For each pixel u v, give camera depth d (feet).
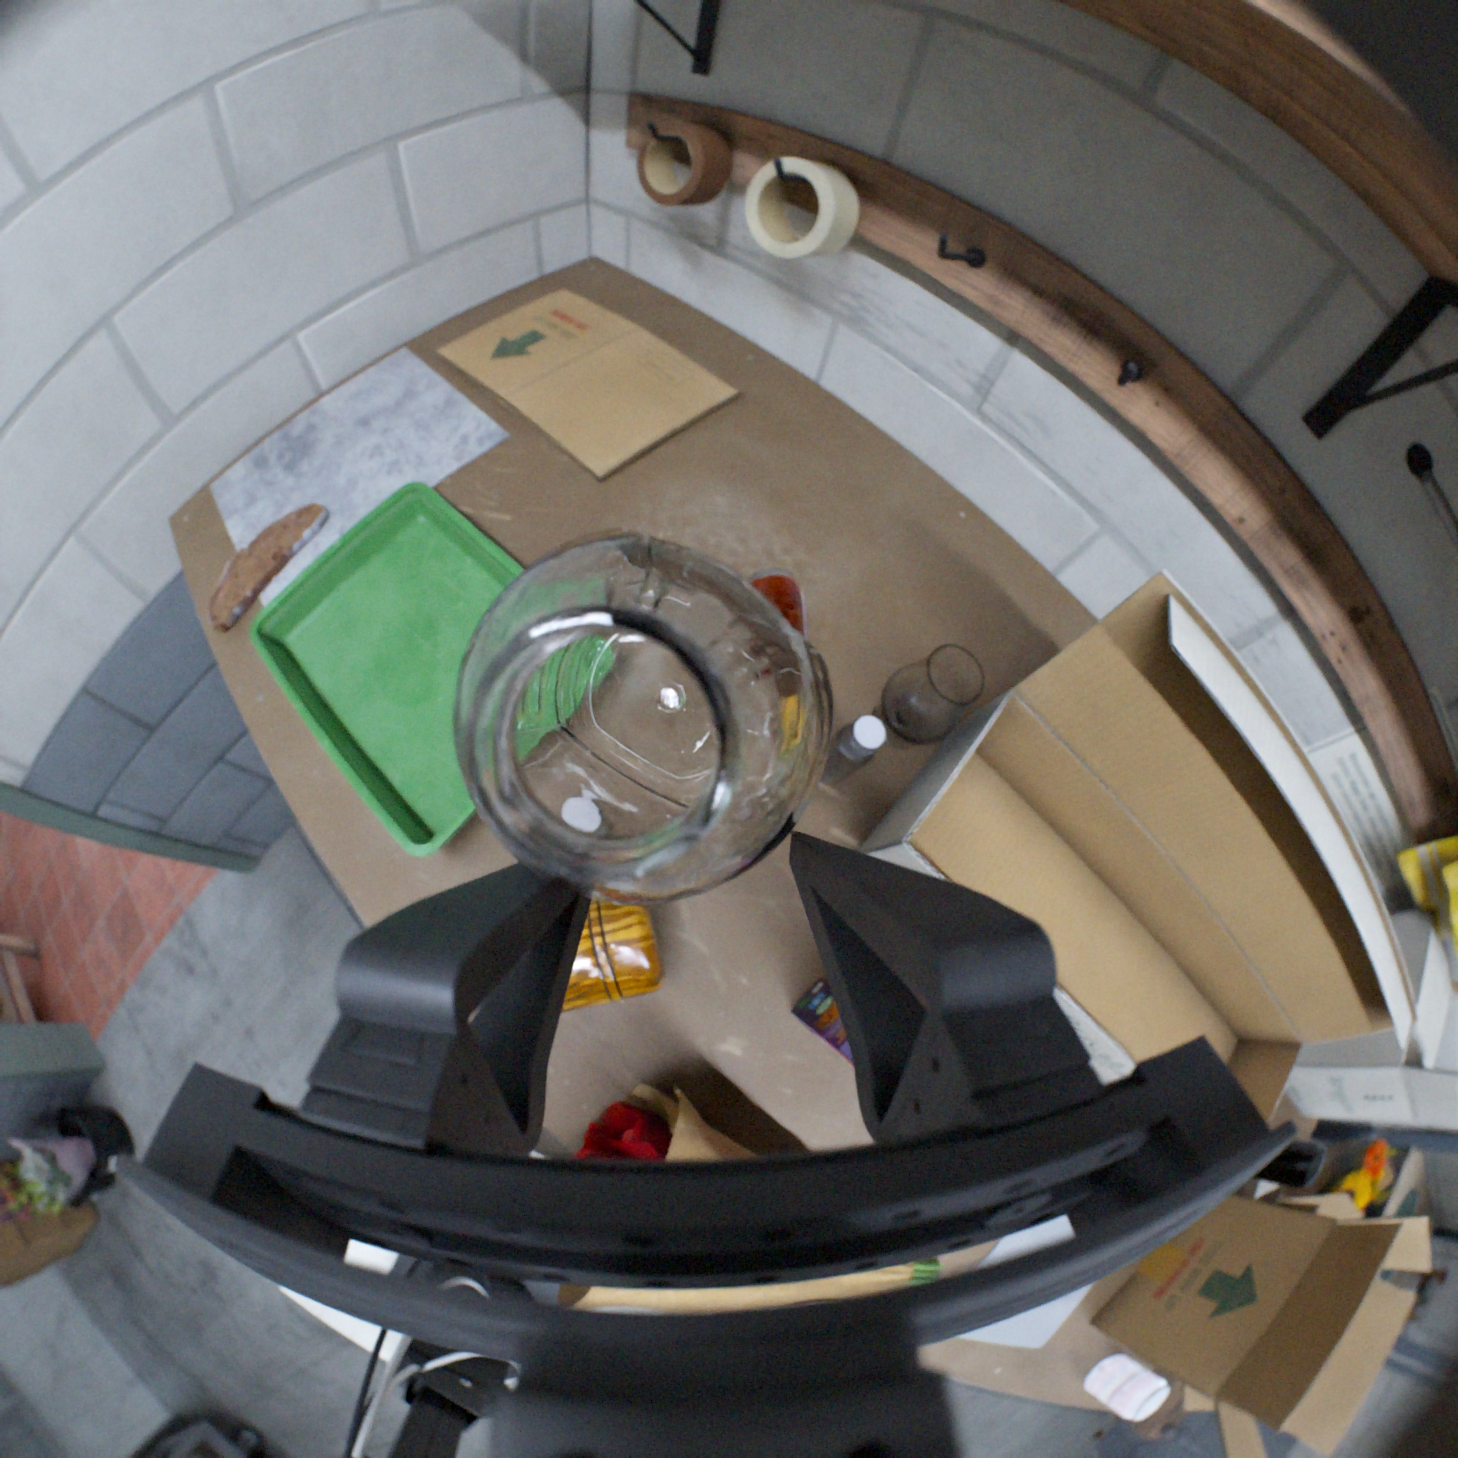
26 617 1.061
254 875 3.708
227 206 0.842
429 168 1.376
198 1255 2.049
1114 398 1.274
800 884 0.443
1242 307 0.802
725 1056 1.291
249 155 0.726
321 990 3.525
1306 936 0.968
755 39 0.969
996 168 1.004
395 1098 0.167
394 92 0.925
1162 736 1.082
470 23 0.795
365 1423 0.232
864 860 0.369
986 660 1.779
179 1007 3.132
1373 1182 0.975
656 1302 0.722
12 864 2.841
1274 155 0.366
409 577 1.596
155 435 1.296
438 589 1.595
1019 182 0.998
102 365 0.851
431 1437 0.368
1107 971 1.463
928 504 1.980
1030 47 0.577
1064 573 1.935
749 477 1.901
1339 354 0.635
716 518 1.820
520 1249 0.173
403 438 1.787
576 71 1.318
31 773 1.361
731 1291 0.765
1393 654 0.907
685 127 1.270
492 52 1.001
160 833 2.564
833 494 1.926
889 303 1.644
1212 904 1.204
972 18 0.577
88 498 1.142
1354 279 0.440
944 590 1.850
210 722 2.550
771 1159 0.172
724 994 1.345
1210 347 0.966
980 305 1.368
